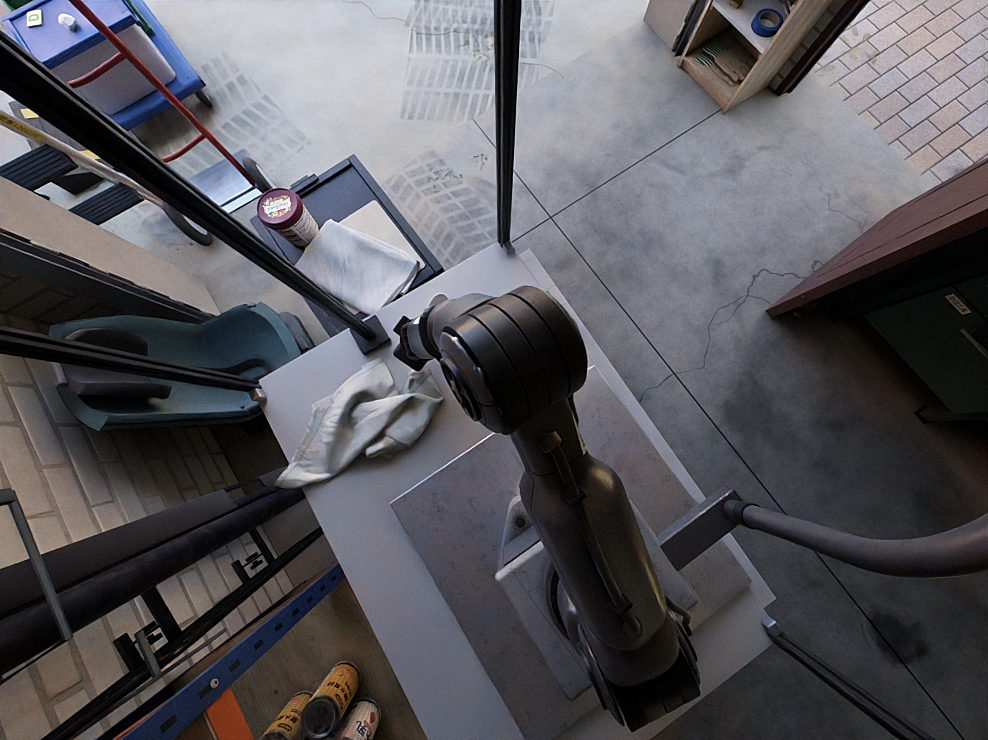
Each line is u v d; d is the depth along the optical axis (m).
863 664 1.245
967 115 1.663
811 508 1.341
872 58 1.723
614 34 1.760
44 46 1.274
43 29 1.288
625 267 1.526
